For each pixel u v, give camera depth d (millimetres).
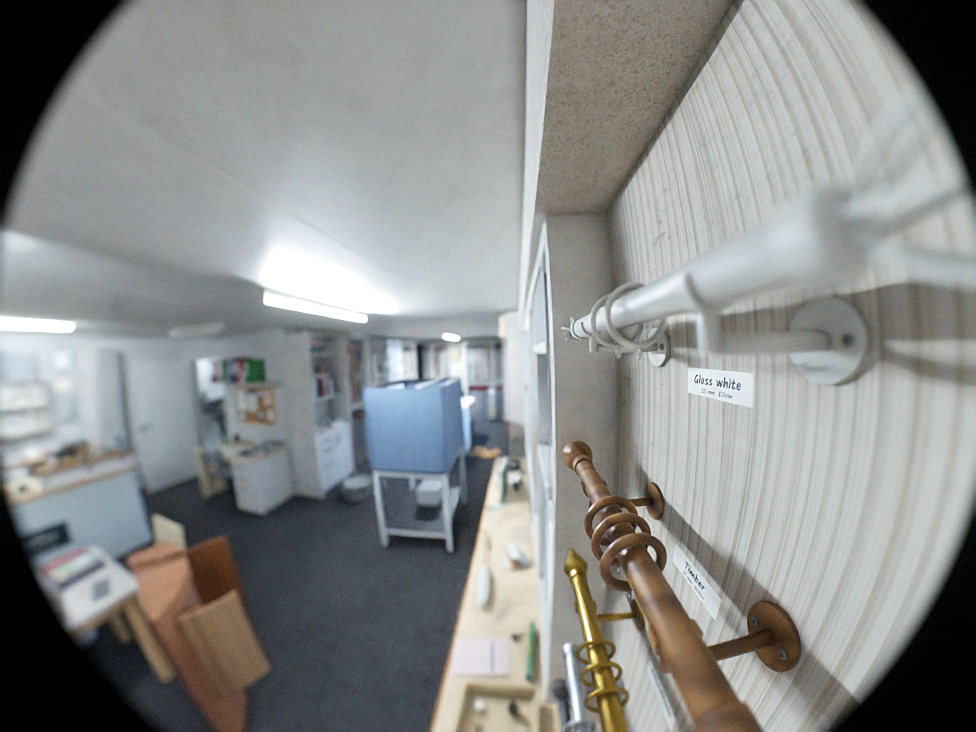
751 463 155
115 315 1449
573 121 243
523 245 959
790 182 109
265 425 3261
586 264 453
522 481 2162
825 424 100
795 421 121
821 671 61
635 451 368
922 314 52
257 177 517
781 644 89
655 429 310
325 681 993
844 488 84
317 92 341
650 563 156
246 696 764
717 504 186
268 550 2054
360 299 2020
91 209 384
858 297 81
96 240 512
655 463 306
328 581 1813
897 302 62
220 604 733
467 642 804
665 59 157
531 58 264
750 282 73
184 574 749
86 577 591
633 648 291
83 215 387
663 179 250
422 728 818
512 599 1024
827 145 80
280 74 288
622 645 330
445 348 7529
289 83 309
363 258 1167
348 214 773
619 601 373
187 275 1019
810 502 103
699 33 127
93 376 2037
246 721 636
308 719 755
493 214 855
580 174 338
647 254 312
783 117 100
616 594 391
